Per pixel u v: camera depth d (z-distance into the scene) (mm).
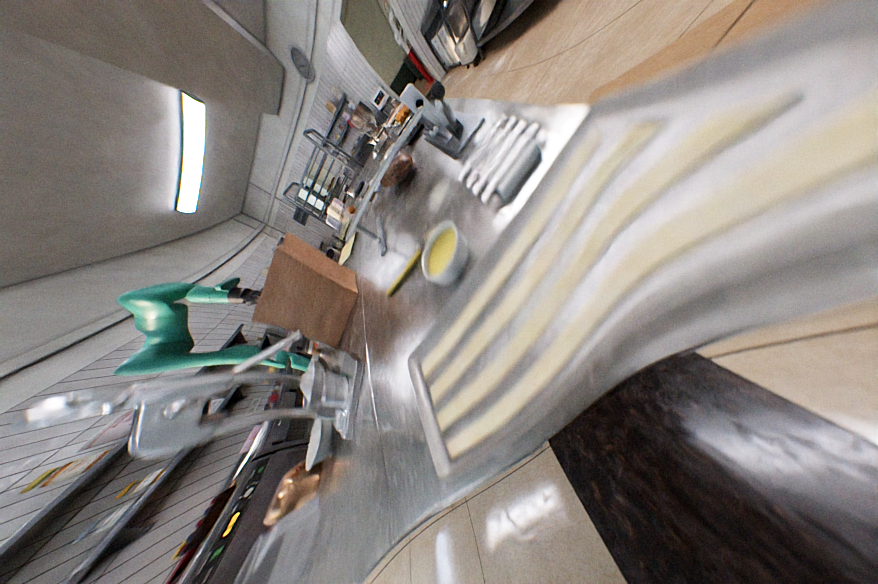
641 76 1006
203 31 2197
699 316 150
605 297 187
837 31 167
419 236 540
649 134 203
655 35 1050
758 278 146
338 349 786
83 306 2395
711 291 151
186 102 2449
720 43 870
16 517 1806
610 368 171
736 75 184
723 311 147
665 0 1088
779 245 138
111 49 1822
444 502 253
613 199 208
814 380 558
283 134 3662
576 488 700
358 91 3758
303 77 3362
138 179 2455
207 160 2902
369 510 364
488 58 2662
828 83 163
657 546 599
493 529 854
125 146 2283
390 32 6451
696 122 188
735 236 153
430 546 1059
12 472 1875
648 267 168
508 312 282
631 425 652
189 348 978
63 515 1830
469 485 236
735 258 145
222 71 2407
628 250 184
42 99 1932
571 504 701
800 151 154
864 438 532
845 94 158
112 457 1842
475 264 367
